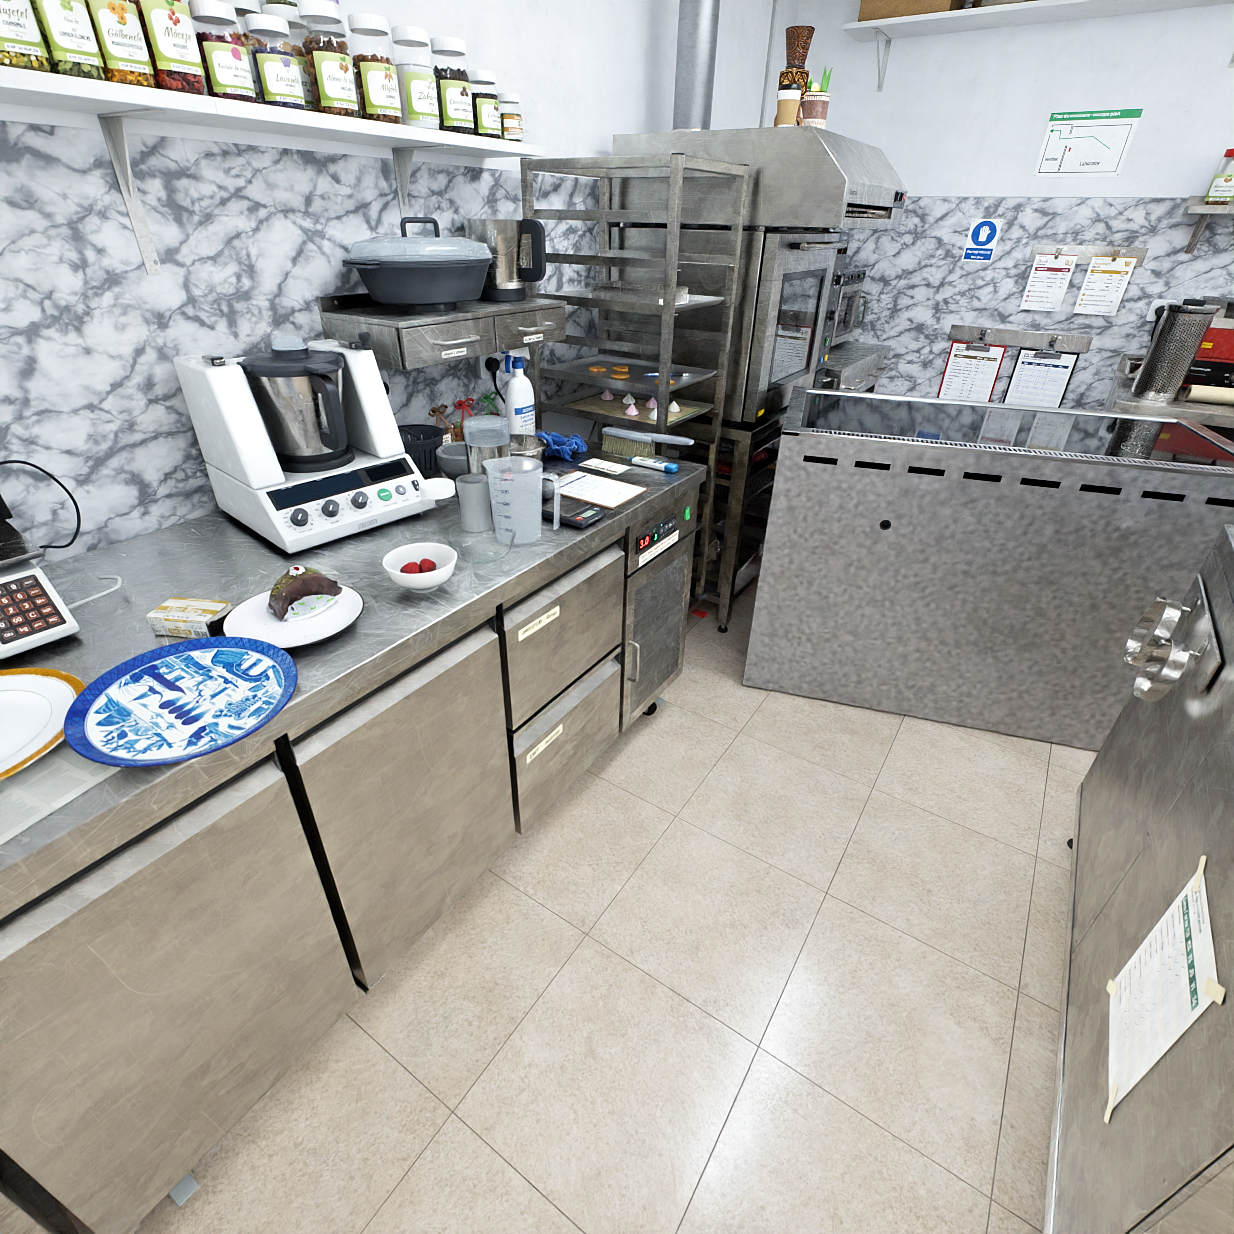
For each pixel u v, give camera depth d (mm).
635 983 1398
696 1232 1056
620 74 2057
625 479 1649
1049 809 1841
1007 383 2992
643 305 1755
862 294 3164
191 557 1231
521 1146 1149
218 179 1243
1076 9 2287
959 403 2164
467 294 1516
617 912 1540
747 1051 1288
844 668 2147
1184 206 2449
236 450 1197
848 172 1772
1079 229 2636
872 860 1681
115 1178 885
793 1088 1234
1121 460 1651
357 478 1331
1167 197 2463
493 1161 1130
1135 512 1679
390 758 1084
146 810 751
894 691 2137
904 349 3164
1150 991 897
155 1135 919
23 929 702
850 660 2126
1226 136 2321
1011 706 2047
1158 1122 762
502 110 1731
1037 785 1919
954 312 2989
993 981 1418
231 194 1268
